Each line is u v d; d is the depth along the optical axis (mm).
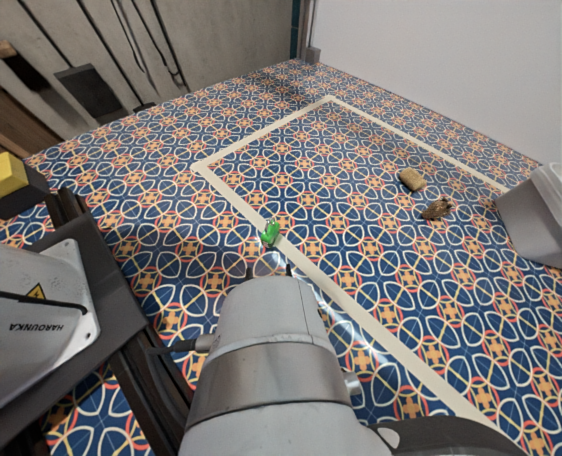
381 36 429
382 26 415
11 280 107
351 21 450
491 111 377
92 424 137
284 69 530
